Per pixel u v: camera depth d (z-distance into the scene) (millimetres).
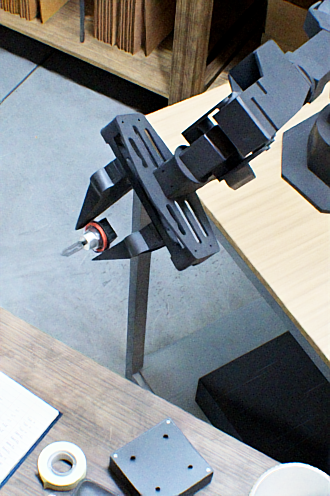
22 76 2772
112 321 2273
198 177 807
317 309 1238
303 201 1349
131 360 1989
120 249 860
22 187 2511
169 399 1986
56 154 2589
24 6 2647
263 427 1847
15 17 2683
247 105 758
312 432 1845
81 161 2578
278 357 1946
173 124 1427
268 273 1269
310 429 1848
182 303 2316
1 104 2697
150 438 1061
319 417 1866
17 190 2504
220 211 1329
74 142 2620
